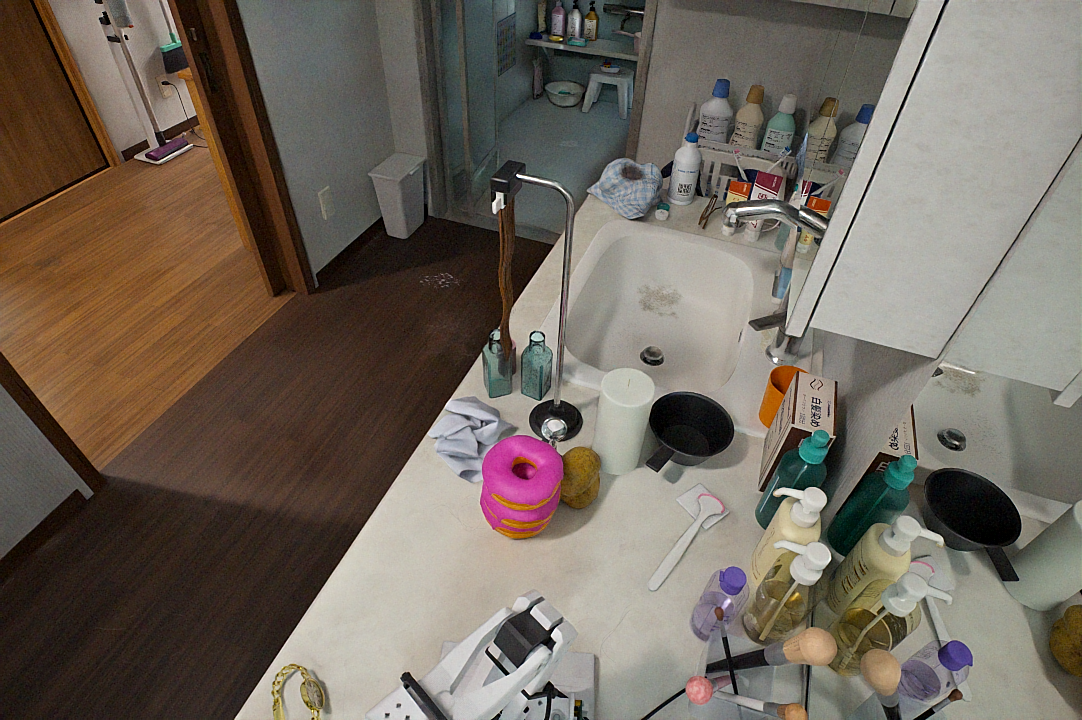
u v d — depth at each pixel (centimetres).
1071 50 37.5
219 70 180.1
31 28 259.1
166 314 226.7
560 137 353.6
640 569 75.8
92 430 184.7
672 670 67.0
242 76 178.5
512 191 67.9
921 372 58.9
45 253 254.0
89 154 301.3
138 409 191.7
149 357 209.4
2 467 141.2
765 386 99.2
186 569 153.0
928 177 45.9
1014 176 43.6
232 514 165.3
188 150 330.1
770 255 128.2
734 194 129.6
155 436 184.0
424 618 70.4
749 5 182.5
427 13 224.6
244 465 177.5
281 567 154.6
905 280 52.0
